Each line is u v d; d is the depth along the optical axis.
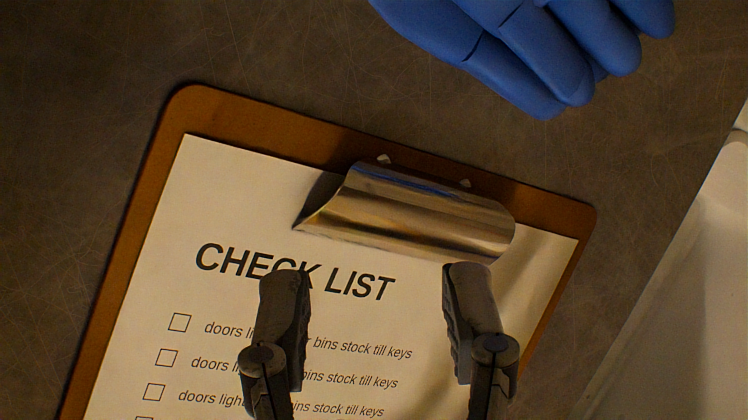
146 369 0.332
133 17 0.282
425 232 0.363
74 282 0.307
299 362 0.229
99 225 0.304
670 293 1.123
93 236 0.305
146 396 0.337
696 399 1.056
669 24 0.394
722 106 0.463
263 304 0.242
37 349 0.309
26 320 0.303
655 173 0.453
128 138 0.298
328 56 0.326
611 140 0.424
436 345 0.409
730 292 1.064
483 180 0.386
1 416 0.311
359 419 0.403
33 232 0.292
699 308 1.088
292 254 0.347
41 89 0.275
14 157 0.278
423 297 0.393
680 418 1.064
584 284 0.457
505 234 0.384
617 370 1.143
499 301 0.420
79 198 0.296
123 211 0.307
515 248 0.411
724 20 0.437
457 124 0.370
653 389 1.101
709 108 0.457
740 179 0.743
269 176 0.328
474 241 0.379
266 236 0.337
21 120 0.275
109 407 0.330
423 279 0.388
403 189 0.348
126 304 0.317
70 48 0.275
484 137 0.381
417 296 0.391
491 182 0.389
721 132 0.471
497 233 0.381
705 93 0.451
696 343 1.078
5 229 0.286
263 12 0.306
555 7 0.355
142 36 0.286
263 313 0.238
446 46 0.347
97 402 0.326
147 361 0.331
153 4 0.284
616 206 0.446
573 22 0.364
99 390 0.325
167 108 0.298
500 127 0.383
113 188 0.302
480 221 0.374
